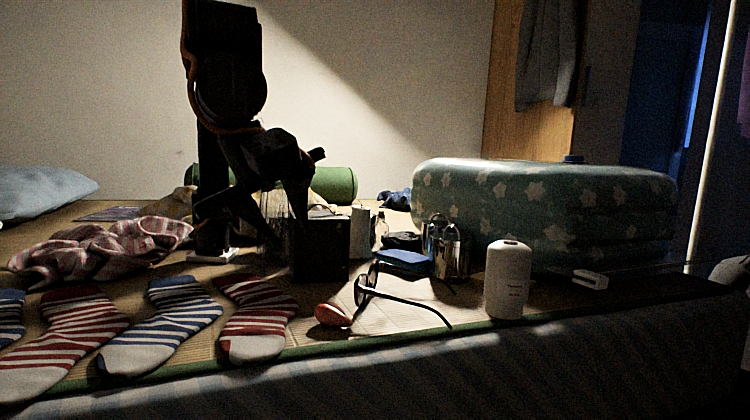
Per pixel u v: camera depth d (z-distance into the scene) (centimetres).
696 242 122.6
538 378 55.7
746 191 234.7
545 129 186.2
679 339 66.5
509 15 206.8
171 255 83.9
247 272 74.9
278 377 42.2
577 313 62.2
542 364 55.5
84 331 47.5
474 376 51.2
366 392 45.3
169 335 47.5
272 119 184.5
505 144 211.1
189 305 56.4
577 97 170.9
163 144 169.7
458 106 220.1
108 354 42.7
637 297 71.2
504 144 211.8
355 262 84.8
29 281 65.4
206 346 46.9
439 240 73.1
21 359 41.0
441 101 215.7
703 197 120.4
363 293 56.8
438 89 213.8
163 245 83.5
